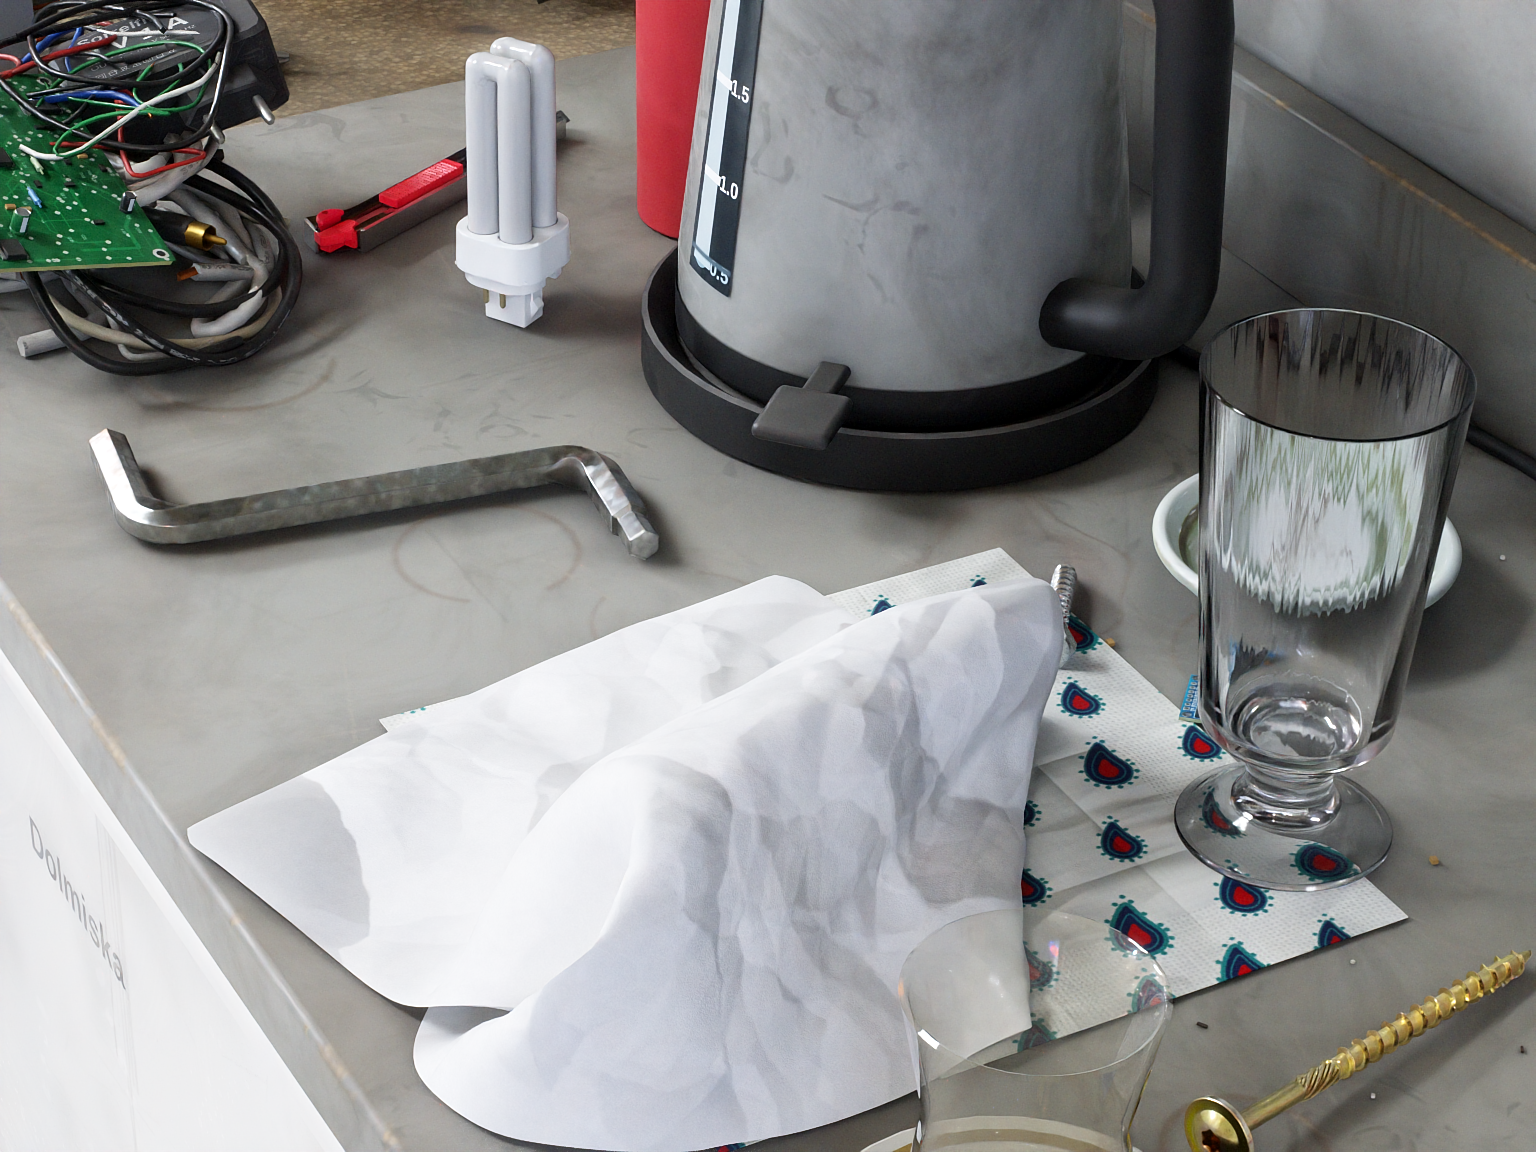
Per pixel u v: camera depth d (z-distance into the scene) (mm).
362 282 1328
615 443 1235
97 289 1248
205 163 1309
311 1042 973
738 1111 938
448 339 1294
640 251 1354
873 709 985
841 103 1164
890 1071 958
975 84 1158
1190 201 1136
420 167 1409
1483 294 1235
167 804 1056
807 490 1212
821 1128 944
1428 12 1256
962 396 1206
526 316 1299
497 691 1102
